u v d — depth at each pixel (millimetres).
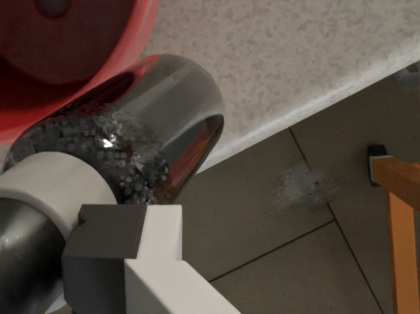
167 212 95
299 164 1177
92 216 94
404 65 279
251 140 284
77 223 100
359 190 1175
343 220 1182
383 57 273
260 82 277
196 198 1195
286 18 273
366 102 1160
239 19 275
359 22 272
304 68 275
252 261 1200
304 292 1198
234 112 278
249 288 1204
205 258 1204
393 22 271
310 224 1186
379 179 1024
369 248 1183
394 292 991
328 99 280
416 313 980
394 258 975
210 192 1192
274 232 1191
